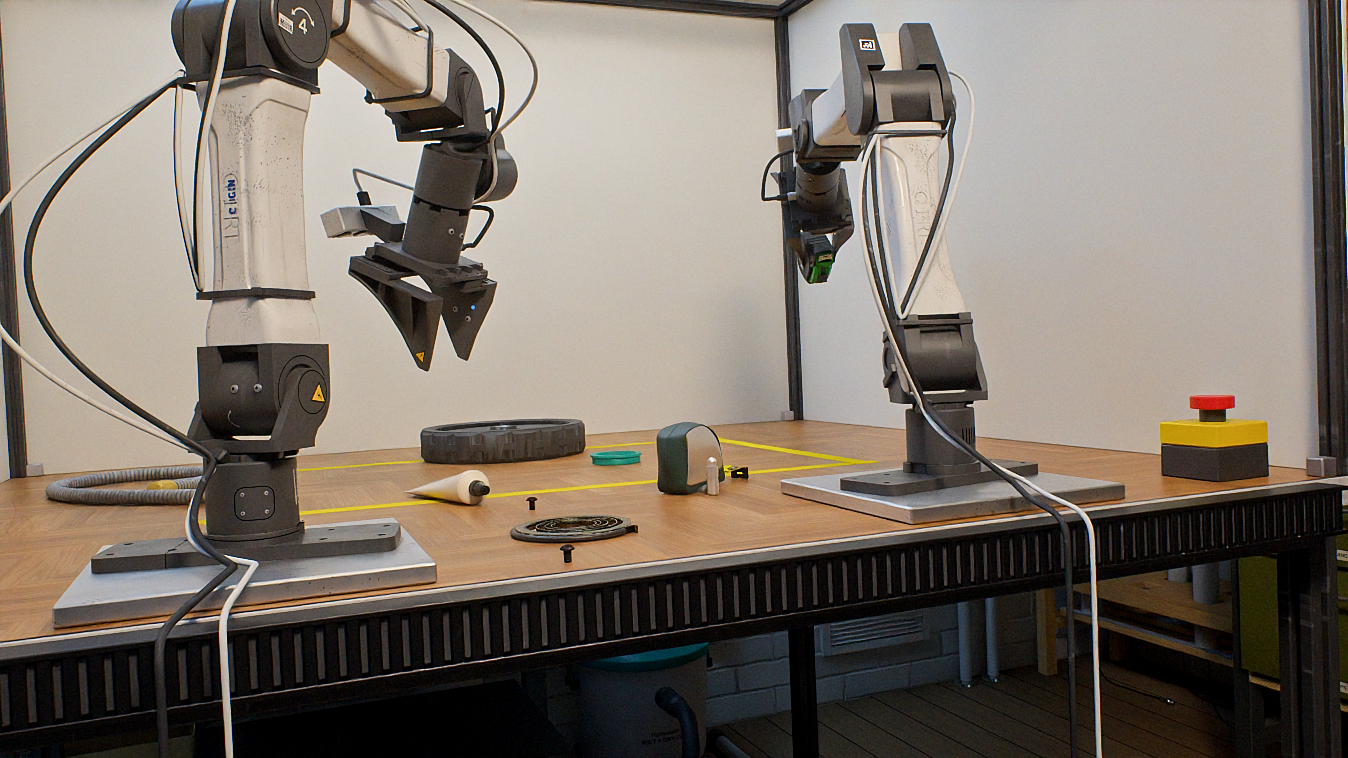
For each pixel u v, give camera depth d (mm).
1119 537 861
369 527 790
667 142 1920
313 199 1693
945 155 1566
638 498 1051
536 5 1826
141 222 1601
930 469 949
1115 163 1262
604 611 697
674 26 1923
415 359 1031
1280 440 1078
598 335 1875
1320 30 1000
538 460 1463
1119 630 2948
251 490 728
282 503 742
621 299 1891
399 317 1027
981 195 1494
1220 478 993
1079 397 1337
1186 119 1165
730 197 1969
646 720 2346
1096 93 1285
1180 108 1171
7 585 751
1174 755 2528
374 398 1732
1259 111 1081
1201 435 1007
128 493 1165
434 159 992
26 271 693
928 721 2820
